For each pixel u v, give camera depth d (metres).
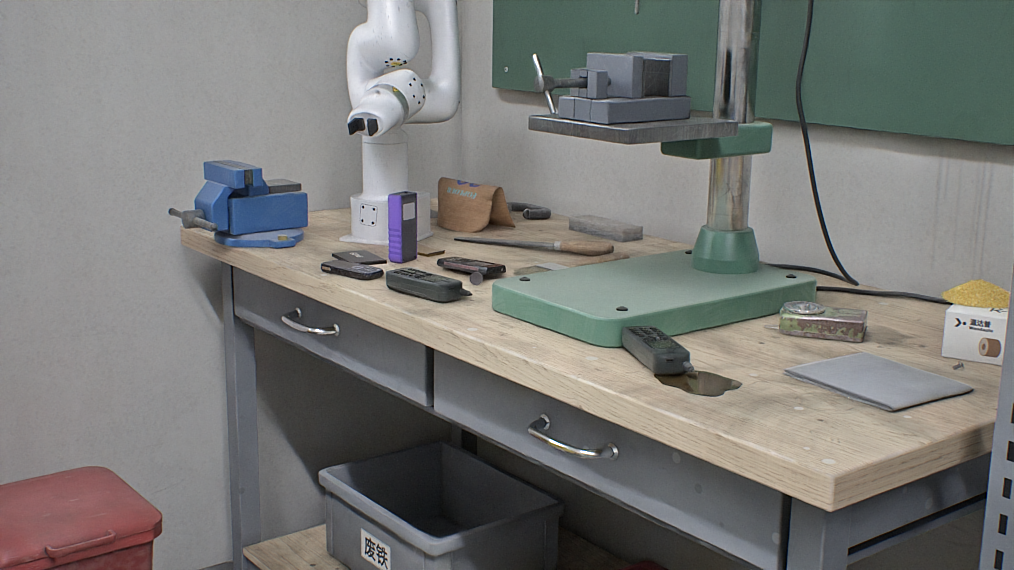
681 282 1.710
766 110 1.968
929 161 1.781
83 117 2.186
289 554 2.366
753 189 2.053
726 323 1.641
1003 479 1.193
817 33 1.869
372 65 2.029
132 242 2.286
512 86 2.482
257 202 2.102
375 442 2.719
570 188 2.429
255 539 2.411
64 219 2.200
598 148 2.347
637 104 1.571
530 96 2.491
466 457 2.429
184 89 2.290
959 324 1.493
